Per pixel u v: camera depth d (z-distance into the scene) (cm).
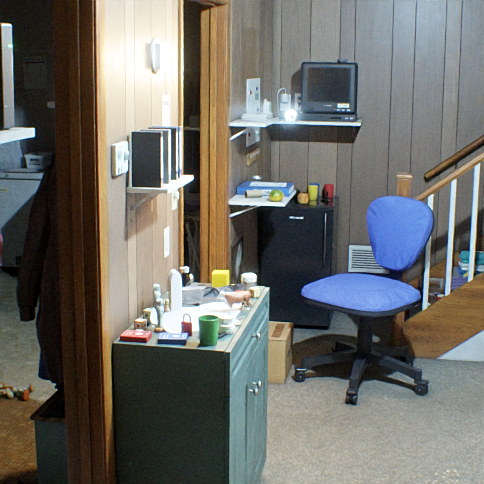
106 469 285.9
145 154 294.4
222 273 357.4
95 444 284.2
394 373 505.6
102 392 280.7
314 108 568.7
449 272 518.7
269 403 459.8
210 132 456.3
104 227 272.7
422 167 602.8
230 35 459.0
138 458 294.7
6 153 739.2
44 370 341.1
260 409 353.9
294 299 581.7
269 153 612.8
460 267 584.9
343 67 560.3
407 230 486.8
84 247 271.6
